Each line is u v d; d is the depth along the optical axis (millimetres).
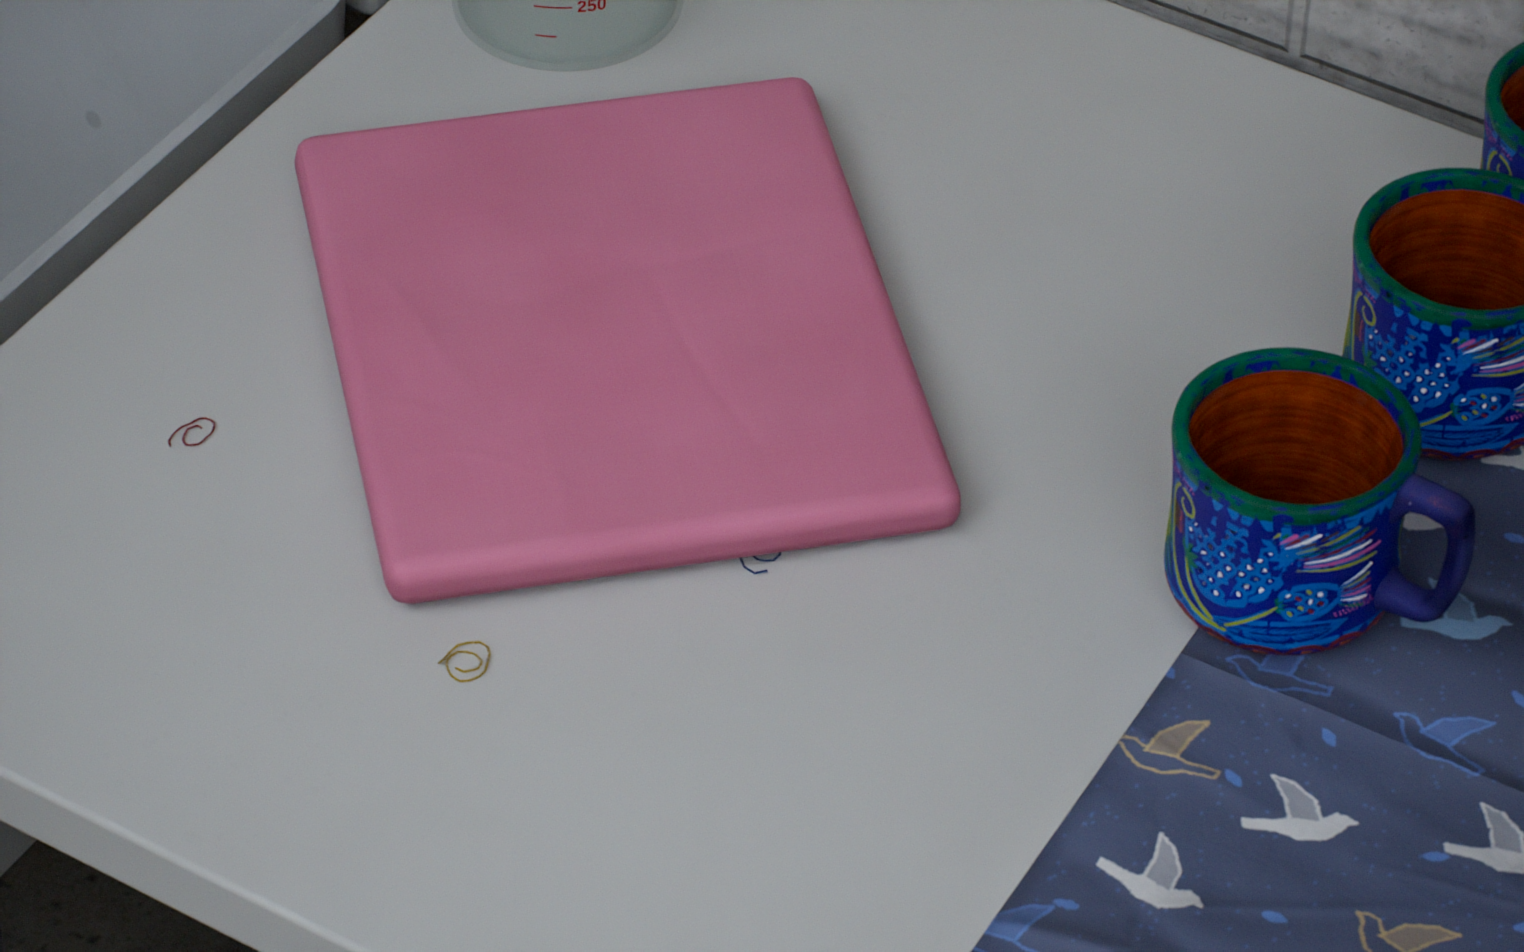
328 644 1612
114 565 1641
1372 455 1606
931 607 1629
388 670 1602
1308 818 1552
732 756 1572
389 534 1620
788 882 1528
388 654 1608
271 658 1606
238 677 1599
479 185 1771
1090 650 1614
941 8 1900
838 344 1701
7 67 2150
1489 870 1534
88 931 2697
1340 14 1848
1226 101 1855
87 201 2173
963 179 1814
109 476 1677
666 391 1679
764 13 1896
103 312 1747
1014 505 1670
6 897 2717
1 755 1568
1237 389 1604
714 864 1534
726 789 1560
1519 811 1555
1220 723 1586
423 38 1881
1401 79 1851
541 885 1526
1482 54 1819
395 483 1639
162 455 1686
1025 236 1788
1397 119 1847
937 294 1760
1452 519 1546
